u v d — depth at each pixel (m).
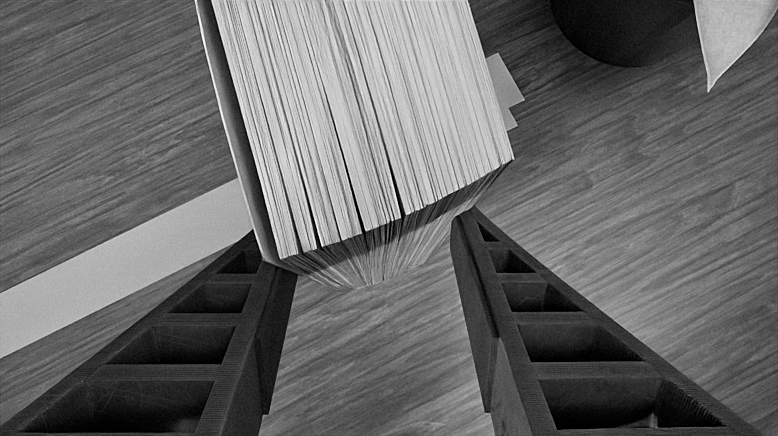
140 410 0.080
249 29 0.095
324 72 0.094
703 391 0.077
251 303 0.096
